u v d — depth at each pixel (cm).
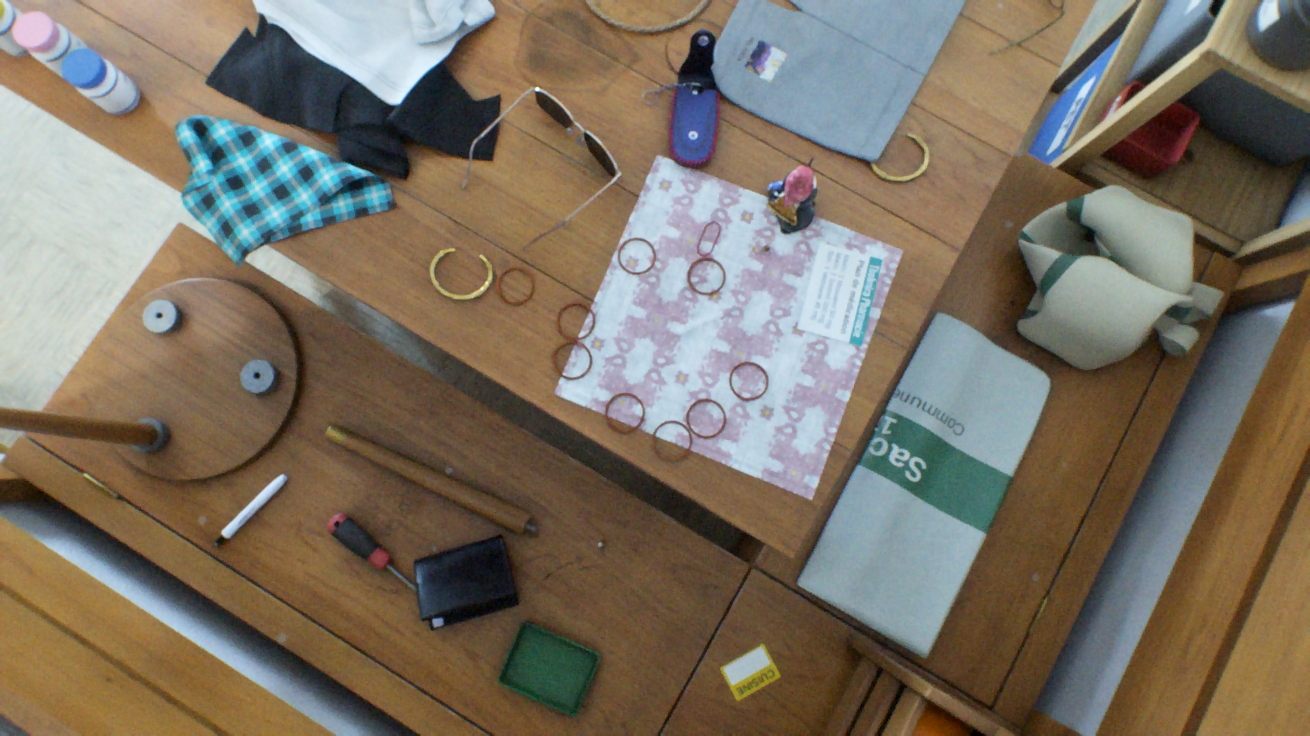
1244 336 117.1
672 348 85.5
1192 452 113.6
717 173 89.0
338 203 87.9
